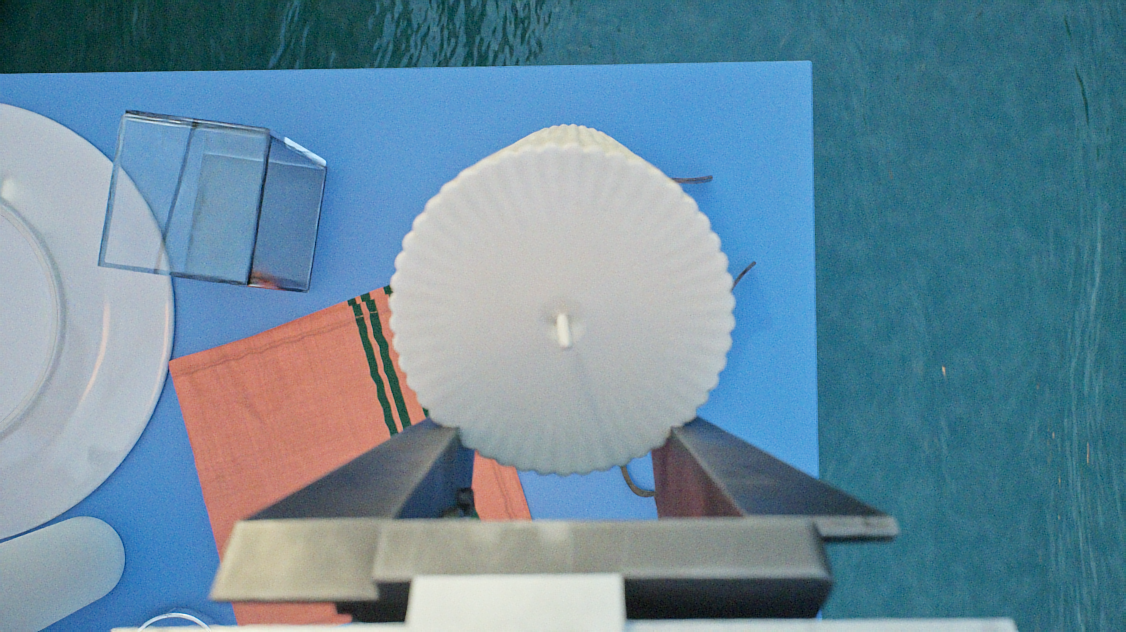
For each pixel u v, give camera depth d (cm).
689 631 8.5
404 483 11.1
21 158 45.2
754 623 8.6
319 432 44.3
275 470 44.4
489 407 15.7
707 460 12.7
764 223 44.3
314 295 45.1
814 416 43.8
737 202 44.4
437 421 15.8
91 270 44.6
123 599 44.8
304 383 44.5
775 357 44.0
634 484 43.8
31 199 44.6
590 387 15.6
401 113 45.3
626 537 8.8
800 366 43.9
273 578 8.8
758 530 8.9
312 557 9.0
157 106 45.8
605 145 17.1
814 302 44.1
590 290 15.1
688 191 44.5
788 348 44.0
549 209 14.7
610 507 44.0
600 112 44.9
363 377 44.4
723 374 44.1
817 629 8.6
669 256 15.0
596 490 44.1
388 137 45.3
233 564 8.9
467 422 15.8
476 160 45.0
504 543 8.7
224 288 45.3
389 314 44.5
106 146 45.9
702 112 44.7
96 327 44.4
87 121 45.9
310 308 45.1
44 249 43.5
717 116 44.6
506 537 8.7
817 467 43.7
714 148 44.6
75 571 40.8
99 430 44.6
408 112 45.3
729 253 44.3
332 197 45.3
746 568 8.5
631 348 15.5
